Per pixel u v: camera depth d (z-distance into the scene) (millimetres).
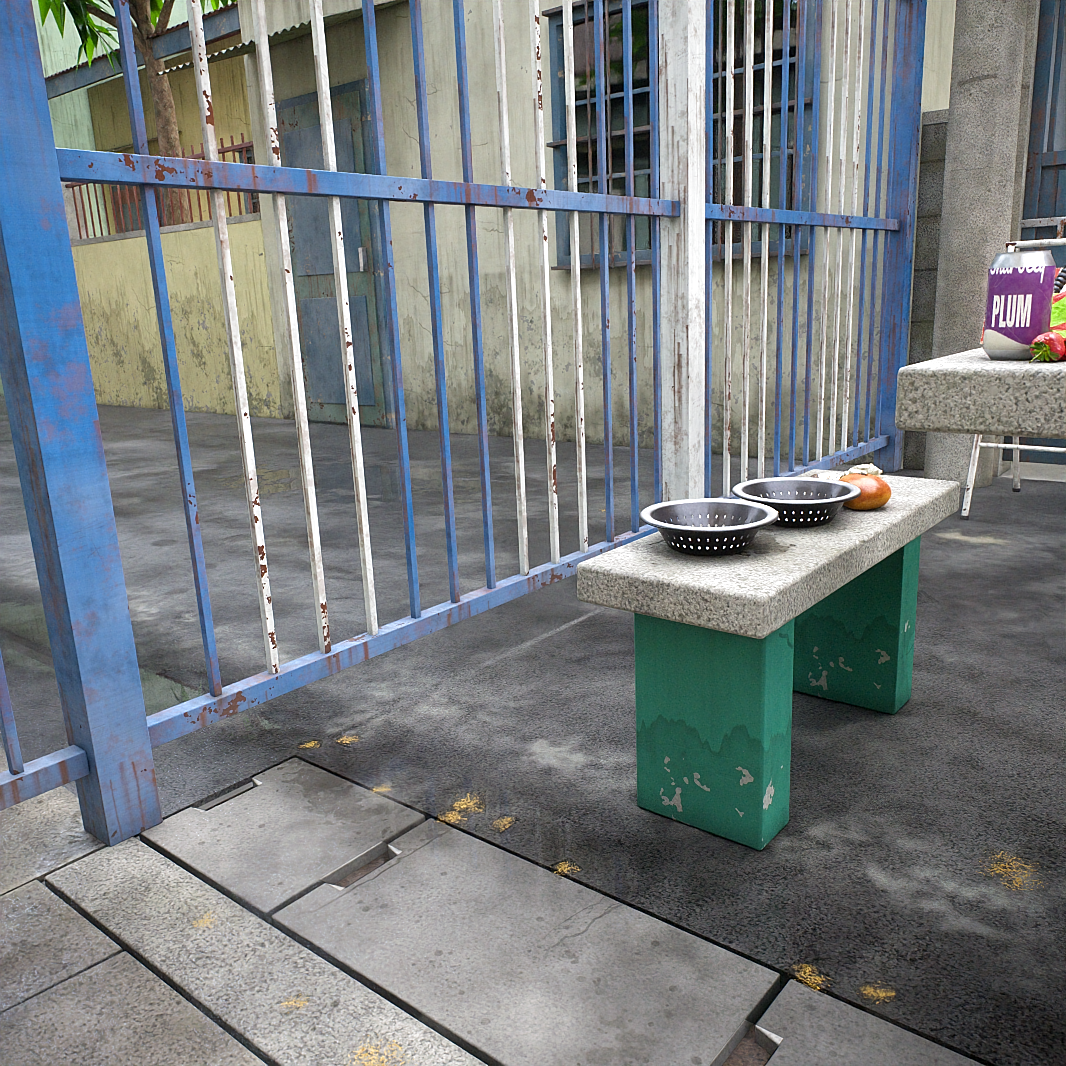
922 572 2674
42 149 1273
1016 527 3102
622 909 1277
